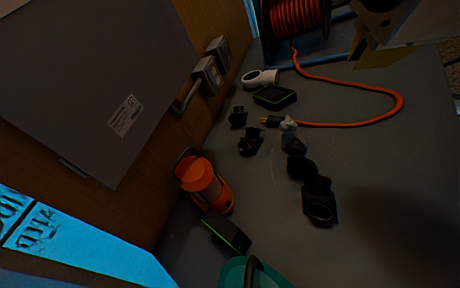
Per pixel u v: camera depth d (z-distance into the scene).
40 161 0.275
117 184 0.235
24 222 0.342
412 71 0.350
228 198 0.370
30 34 0.166
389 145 0.300
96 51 0.209
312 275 0.260
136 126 0.253
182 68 0.316
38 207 0.357
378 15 0.139
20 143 0.257
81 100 0.199
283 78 0.555
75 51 0.193
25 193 0.264
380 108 0.343
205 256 0.363
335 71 0.457
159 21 0.275
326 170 0.332
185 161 0.378
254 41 0.823
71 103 0.192
